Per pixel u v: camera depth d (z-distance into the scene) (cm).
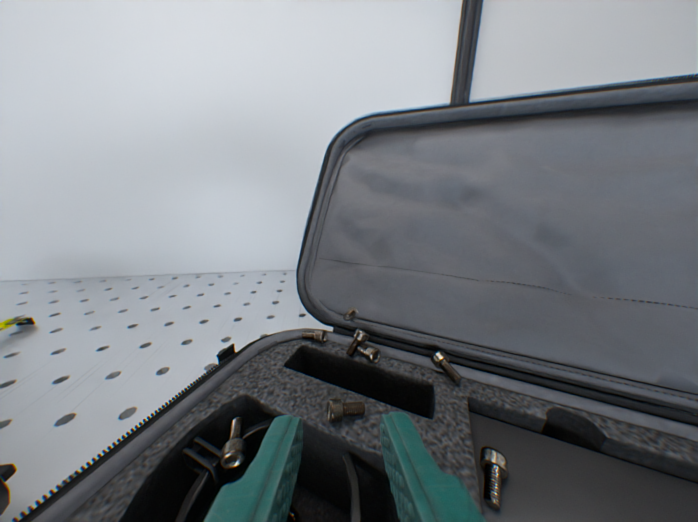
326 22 43.8
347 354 15.3
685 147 14.7
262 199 51.6
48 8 37.6
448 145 19.9
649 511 8.3
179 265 53.2
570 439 11.6
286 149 49.3
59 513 7.3
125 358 26.5
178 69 42.6
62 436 17.9
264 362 14.5
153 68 42.0
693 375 10.9
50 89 40.7
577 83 29.0
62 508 7.4
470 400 12.2
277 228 53.9
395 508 9.3
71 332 31.2
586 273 14.2
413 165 21.1
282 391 12.4
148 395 21.7
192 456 9.6
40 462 16.1
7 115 40.9
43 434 18.0
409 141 21.8
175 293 43.7
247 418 12.7
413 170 20.3
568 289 14.5
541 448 10.5
